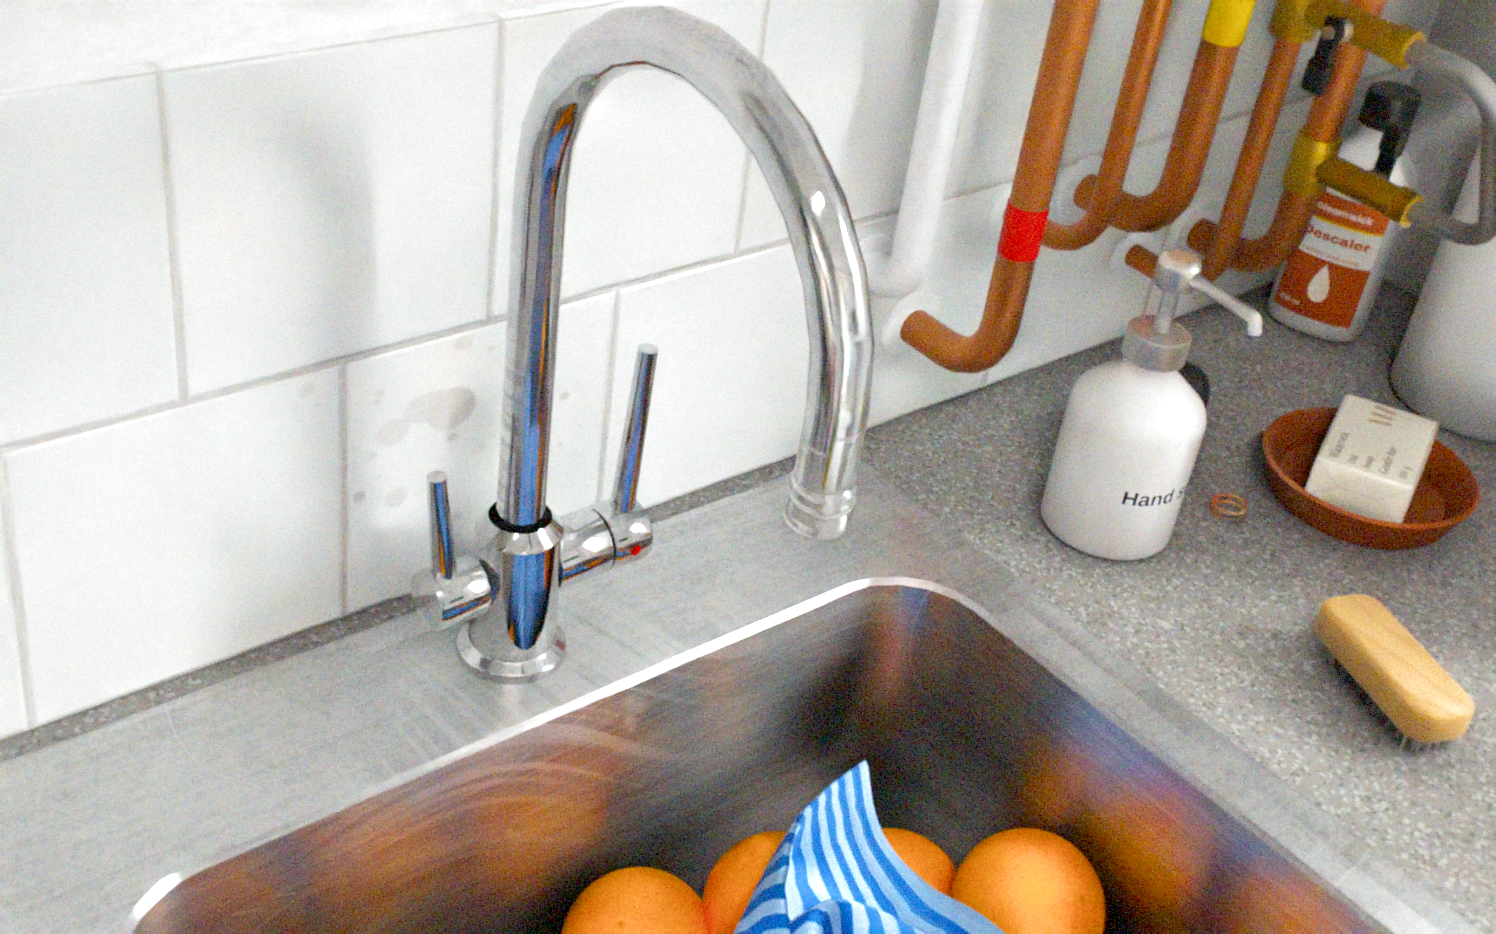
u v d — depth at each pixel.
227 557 0.857
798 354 1.046
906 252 1.002
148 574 0.833
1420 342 1.212
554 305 0.801
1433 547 1.101
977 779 1.024
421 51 0.782
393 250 0.826
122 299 0.753
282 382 0.825
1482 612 1.054
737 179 0.942
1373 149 1.223
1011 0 1.006
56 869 0.774
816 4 0.914
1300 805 0.898
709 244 0.953
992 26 1.007
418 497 0.914
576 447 0.968
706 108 0.902
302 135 0.766
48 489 0.778
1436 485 1.141
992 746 1.009
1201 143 1.056
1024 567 1.032
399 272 0.834
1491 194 1.047
